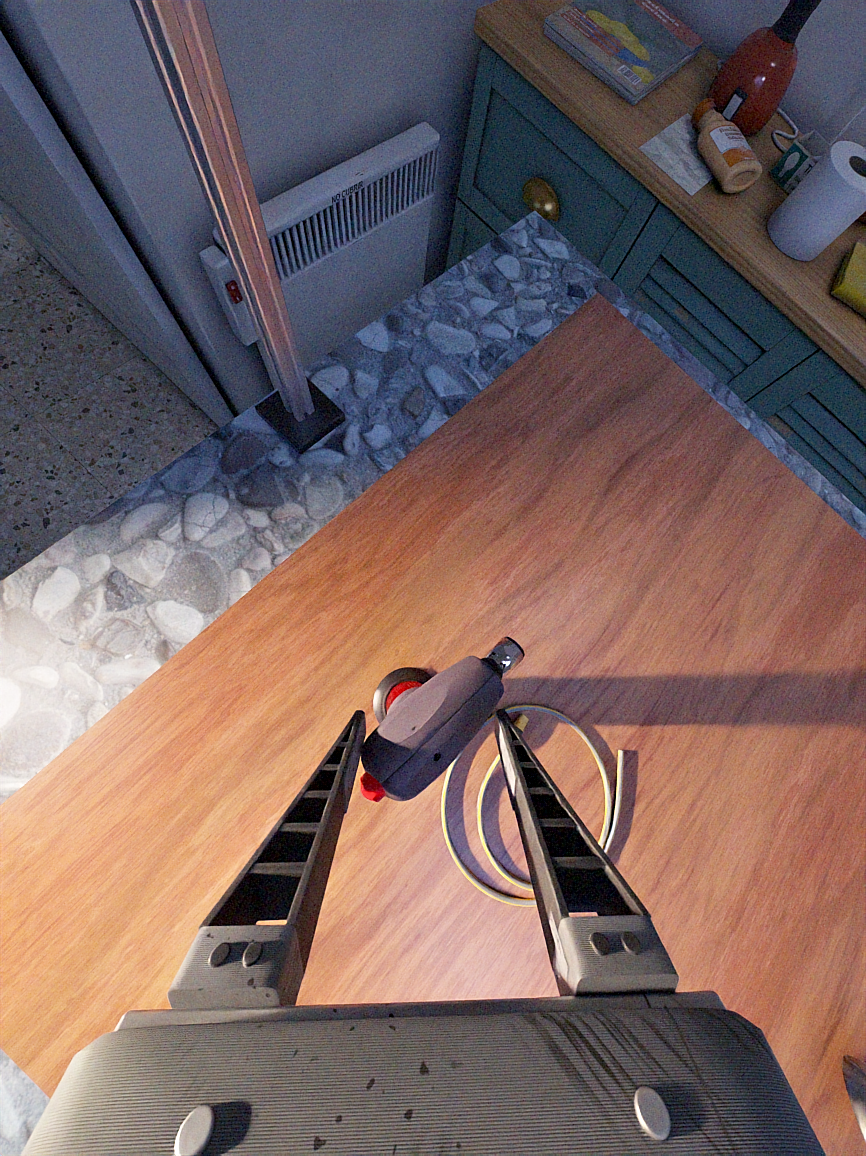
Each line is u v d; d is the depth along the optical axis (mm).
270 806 282
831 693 390
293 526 332
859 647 409
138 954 251
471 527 358
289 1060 69
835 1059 314
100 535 304
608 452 405
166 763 276
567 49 635
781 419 756
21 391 1166
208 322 765
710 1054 70
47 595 288
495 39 631
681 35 686
